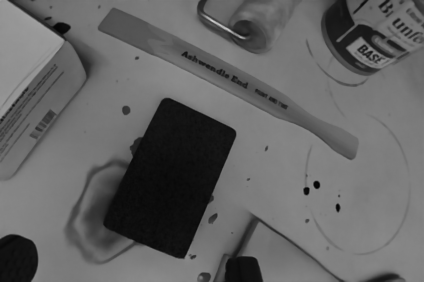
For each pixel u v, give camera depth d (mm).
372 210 264
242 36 231
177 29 248
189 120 224
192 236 208
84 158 209
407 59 324
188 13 254
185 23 251
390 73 308
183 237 206
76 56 178
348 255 248
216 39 255
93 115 216
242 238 227
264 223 233
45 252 188
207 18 229
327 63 283
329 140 260
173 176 213
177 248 203
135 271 202
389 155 282
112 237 202
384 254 259
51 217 194
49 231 192
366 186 267
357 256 250
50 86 170
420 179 290
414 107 309
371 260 253
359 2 225
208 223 222
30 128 177
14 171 190
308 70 274
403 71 316
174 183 212
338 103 276
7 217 185
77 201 201
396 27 206
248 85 249
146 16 243
